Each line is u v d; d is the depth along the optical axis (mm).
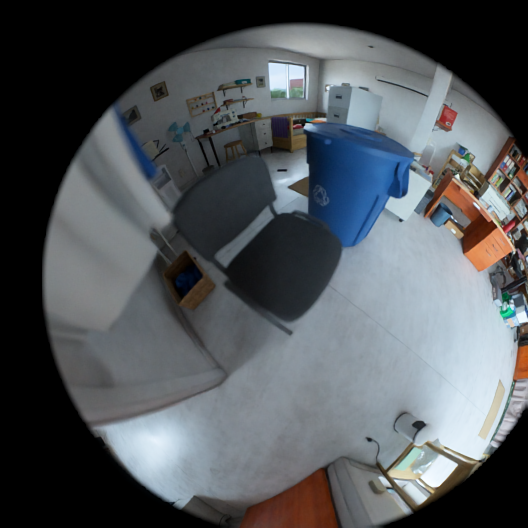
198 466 399
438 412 602
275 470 496
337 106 1062
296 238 674
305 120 2117
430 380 753
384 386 784
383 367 844
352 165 548
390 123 1661
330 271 649
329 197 810
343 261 1177
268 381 822
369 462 496
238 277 587
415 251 1247
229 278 588
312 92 1703
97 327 135
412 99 861
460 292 1060
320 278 628
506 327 783
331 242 668
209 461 460
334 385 811
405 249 1250
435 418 581
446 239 1365
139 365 294
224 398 748
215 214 488
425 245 1290
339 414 721
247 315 999
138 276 235
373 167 523
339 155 529
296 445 617
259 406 744
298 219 712
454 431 432
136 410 160
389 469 352
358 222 929
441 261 1212
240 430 649
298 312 564
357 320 988
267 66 721
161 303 793
